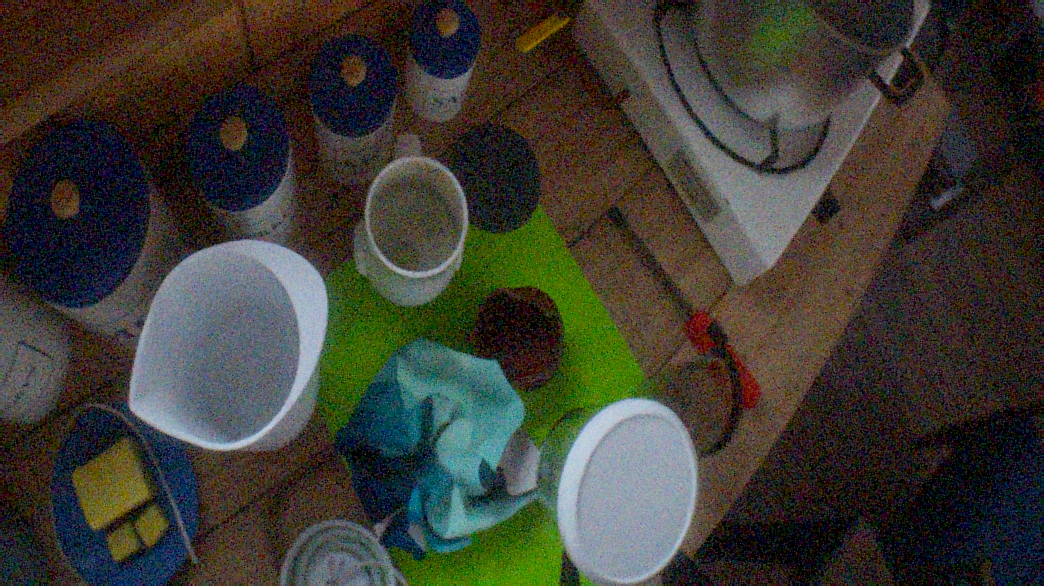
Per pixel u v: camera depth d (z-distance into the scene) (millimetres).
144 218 378
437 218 545
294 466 459
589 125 641
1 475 406
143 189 385
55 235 360
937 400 1366
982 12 2222
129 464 407
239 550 420
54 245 357
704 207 566
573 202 599
